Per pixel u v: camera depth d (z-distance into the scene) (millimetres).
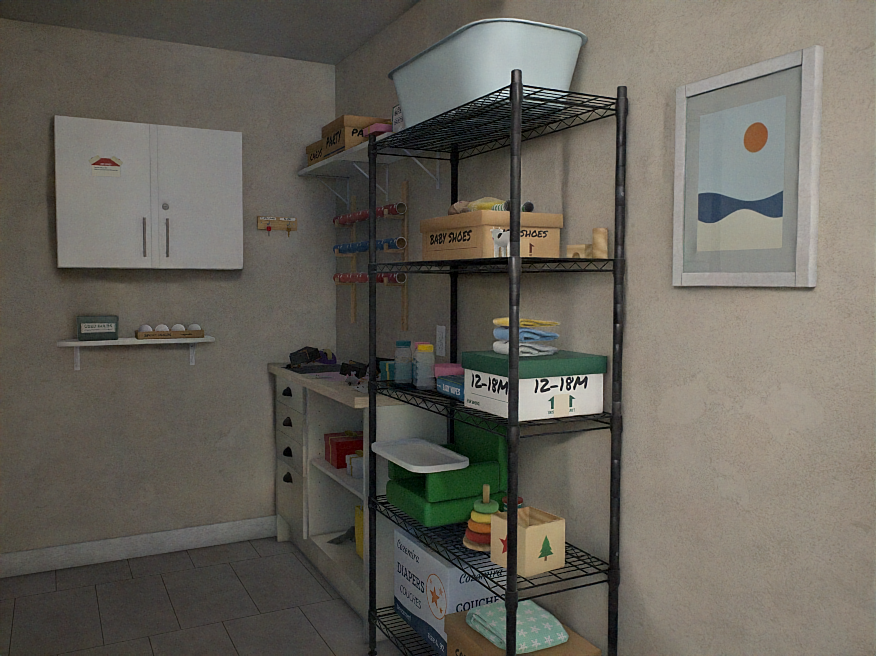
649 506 1890
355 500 3450
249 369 3752
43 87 3281
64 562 3401
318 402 3345
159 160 3259
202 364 3647
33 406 3326
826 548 1457
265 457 3812
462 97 2020
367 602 2706
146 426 3545
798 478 1509
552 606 2270
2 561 3289
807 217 1450
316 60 3794
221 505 3723
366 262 3548
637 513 1929
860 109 1377
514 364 1780
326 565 3289
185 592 3154
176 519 3628
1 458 3280
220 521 3725
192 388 3632
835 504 1438
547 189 2247
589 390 1950
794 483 1517
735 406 1644
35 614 2944
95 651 2653
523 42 1902
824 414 1455
